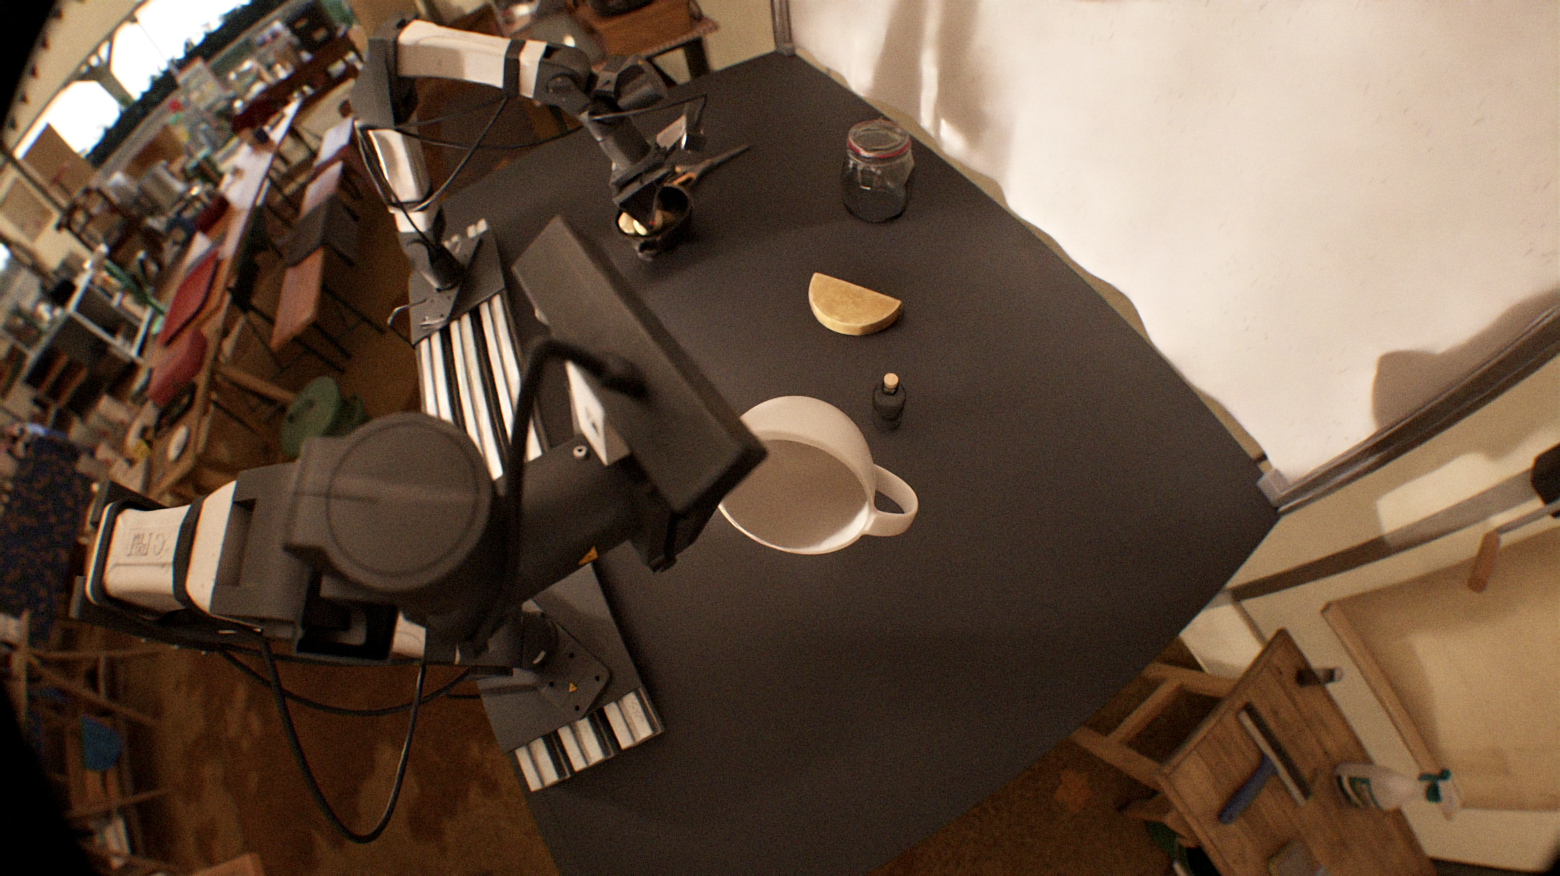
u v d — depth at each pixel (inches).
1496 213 8.50
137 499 6.17
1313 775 23.41
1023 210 31.70
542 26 66.88
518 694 18.67
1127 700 46.10
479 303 29.68
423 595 4.87
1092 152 24.58
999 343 27.57
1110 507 22.82
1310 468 20.23
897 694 19.81
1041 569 21.79
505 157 101.72
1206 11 14.72
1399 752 23.14
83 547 56.87
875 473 13.84
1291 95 13.65
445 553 4.88
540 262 7.00
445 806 43.24
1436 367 12.51
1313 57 12.02
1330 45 11.13
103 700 32.33
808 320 29.08
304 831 39.01
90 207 96.38
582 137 40.91
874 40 35.31
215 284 47.52
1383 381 15.19
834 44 40.60
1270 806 23.15
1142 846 38.29
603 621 20.17
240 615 4.95
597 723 19.13
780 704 19.90
